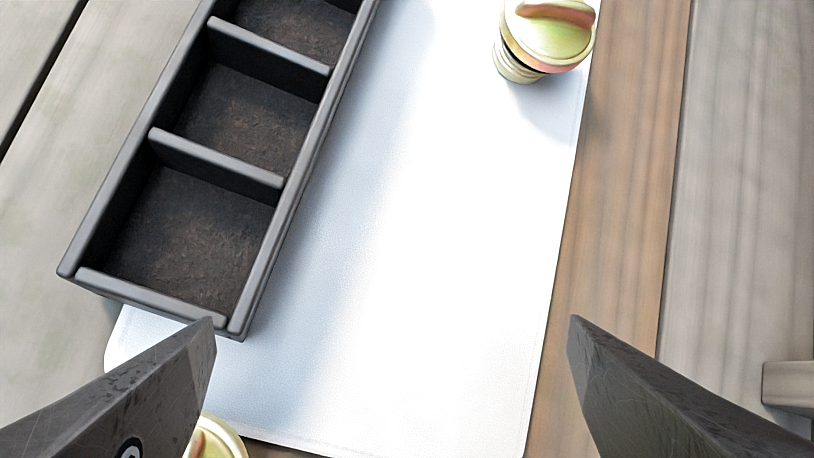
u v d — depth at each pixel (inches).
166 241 8.31
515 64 11.32
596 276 11.54
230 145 8.94
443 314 10.24
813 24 15.59
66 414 3.24
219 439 7.34
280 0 9.83
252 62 8.86
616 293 11.57
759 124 13.98
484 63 11.87
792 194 13.70
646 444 3.67
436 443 9.62
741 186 13.29
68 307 8.71
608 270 11.65
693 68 13.81
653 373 3.80
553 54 10.52
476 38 11.98
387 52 11.28
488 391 10.11
